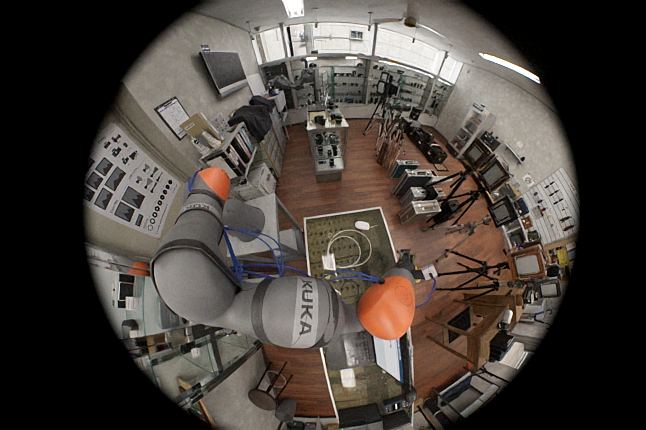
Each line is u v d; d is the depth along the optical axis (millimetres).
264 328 113
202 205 223
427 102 2307
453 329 537
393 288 208
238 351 542
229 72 648
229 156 737
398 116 1591
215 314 105
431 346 751
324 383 644
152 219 357
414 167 1673
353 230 610
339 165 1752
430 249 1374
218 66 467
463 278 1109
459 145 2128
